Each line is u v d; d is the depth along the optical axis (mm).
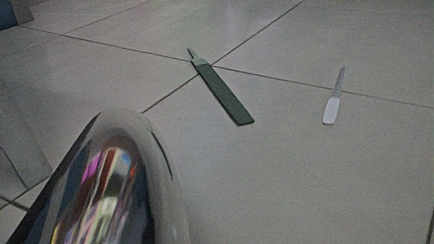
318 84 651
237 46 815
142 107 618
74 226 106
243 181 457
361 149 497
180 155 506
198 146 521
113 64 766
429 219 397
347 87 637
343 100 602
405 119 549
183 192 447
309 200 426
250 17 966
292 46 795
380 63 704
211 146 519
